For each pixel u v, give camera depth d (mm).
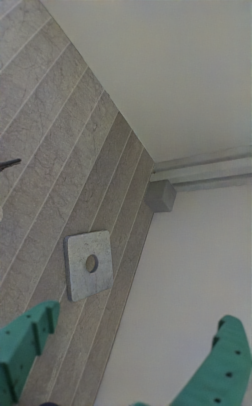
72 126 370
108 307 402
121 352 392
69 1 328
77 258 354
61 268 343
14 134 305
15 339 89
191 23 312
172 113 422
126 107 439
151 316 399
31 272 311
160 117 435
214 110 397
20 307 298
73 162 367
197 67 354
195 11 299
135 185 469
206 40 322
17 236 301
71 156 366
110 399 361
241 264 373
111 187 422
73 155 368
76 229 364
